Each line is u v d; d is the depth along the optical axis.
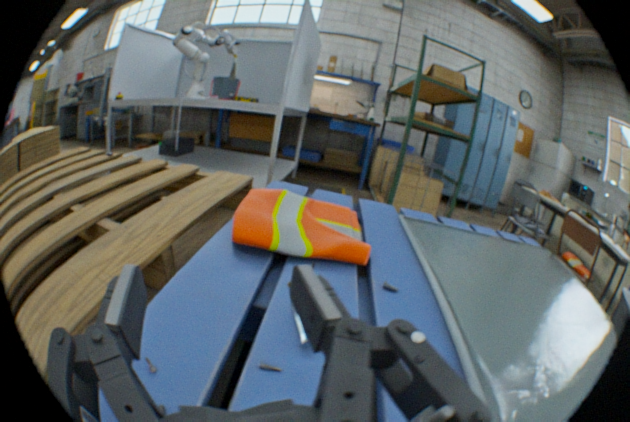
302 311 0.102
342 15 2.970
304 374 0.226
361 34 3.066
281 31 3.132
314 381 0.219
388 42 3.070
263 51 2.536
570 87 2.408
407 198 2.154
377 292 0.392
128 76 1.723
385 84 3.317
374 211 0.768
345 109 3.508
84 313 0.179
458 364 0.248
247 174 2.086
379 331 0.084
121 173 0.651
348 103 3.472
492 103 2.776
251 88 2.709
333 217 0.635
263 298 0.360
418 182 2.110
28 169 0.434
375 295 0.384
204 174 0.848
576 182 2.312
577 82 2.111
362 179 3.112
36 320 0.094
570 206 2.389
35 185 0.369
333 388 0.050
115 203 0.463
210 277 0.343
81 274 0.233
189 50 1.456
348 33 3.079
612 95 0.982
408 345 0.073
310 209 0.653
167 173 0.737
